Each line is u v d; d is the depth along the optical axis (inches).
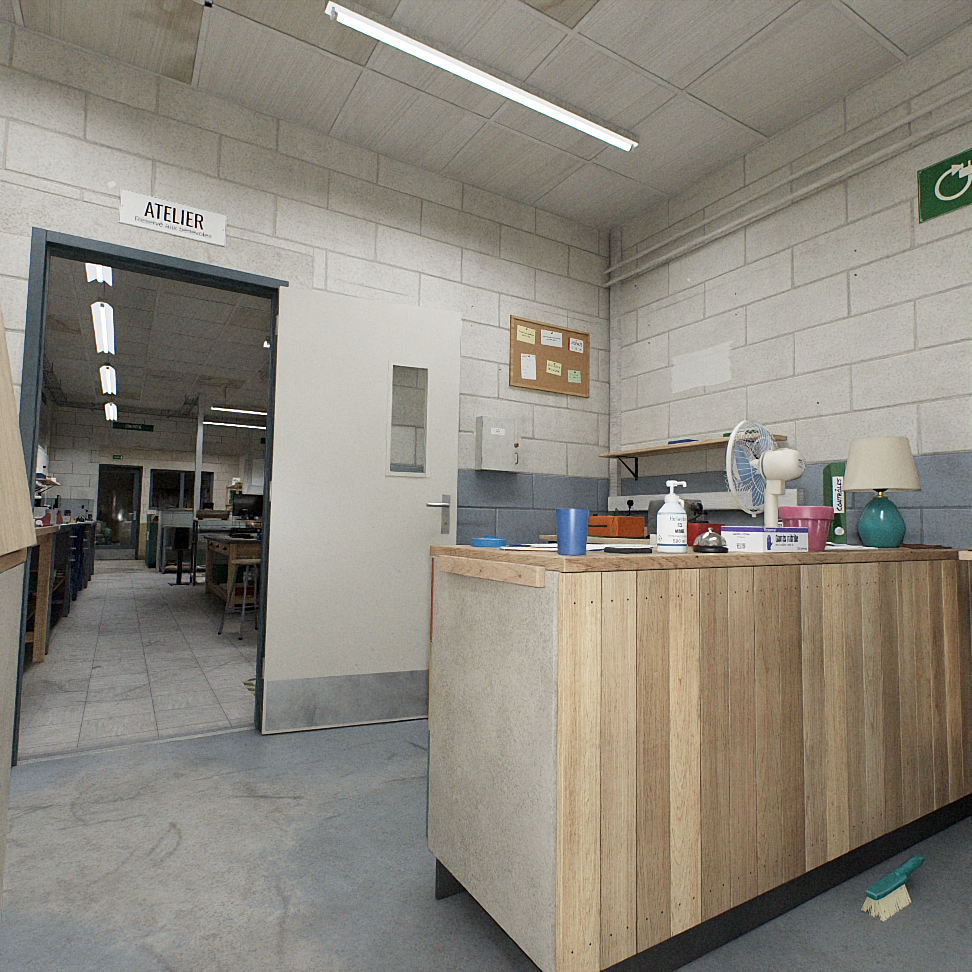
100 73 100.40
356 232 122.22
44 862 66.38
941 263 92.86
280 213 114.56
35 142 95.35
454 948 54.03
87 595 292.50
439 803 61.54
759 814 56.66
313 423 112.47
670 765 51.08
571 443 148.44
